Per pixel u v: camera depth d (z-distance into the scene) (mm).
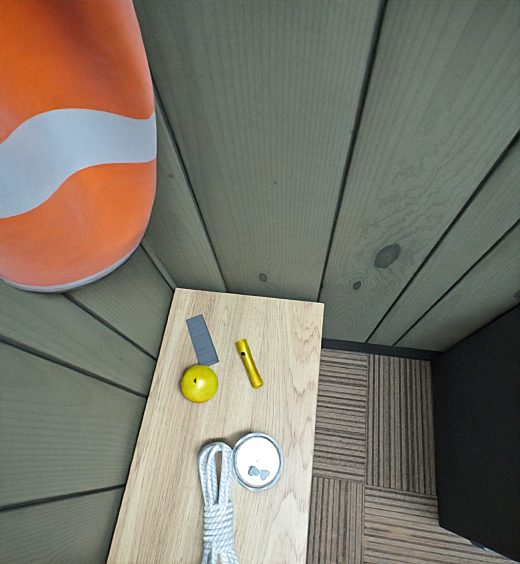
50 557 535
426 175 482
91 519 640
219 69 385
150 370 827
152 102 291
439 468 1084
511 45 330
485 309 827
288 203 572
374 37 342
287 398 782
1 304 399
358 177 501
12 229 279
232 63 378
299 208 579
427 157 455
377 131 429
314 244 670
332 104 404
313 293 871
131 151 330
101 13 210
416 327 985
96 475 640
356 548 1044
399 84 375
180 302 879
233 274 834
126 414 730
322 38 344
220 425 767
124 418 723
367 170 487
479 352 915
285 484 720
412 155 455
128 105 283
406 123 415
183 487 727
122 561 686
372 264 710
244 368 810
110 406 662
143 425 775
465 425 951
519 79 356
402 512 1072
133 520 710
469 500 897
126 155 333
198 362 793
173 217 651
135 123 301
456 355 1041
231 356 822
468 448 925
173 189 578
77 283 395
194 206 614
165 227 686
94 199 349
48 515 520
